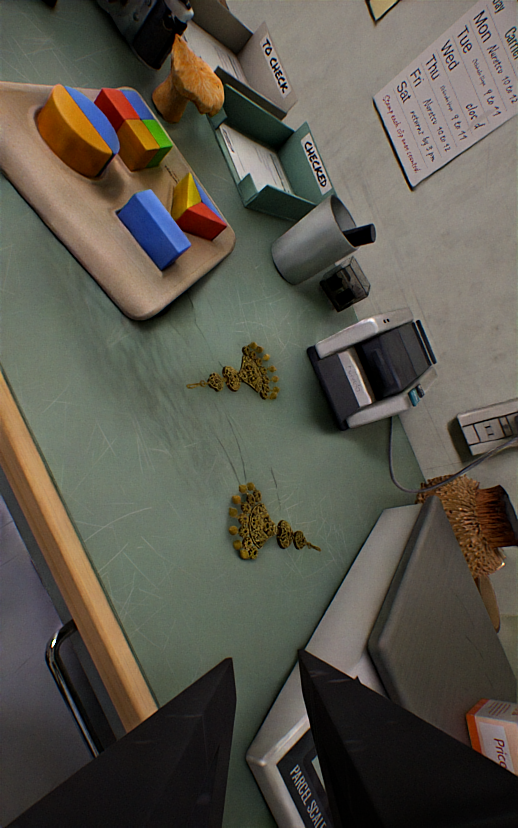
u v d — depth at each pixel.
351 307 0.668
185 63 0.356
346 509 0.454
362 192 0.626
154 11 0.376
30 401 0.223
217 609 0.277
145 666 0.227
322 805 0.246
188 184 0.346
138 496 0.257
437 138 0.549
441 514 0.440
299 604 0.344
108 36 0.380
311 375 0.487
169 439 0.290
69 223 0.263
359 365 0.462
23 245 0.248
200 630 0.262
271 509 0.353
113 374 0.270
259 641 0.297
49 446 0.223
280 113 0.579
